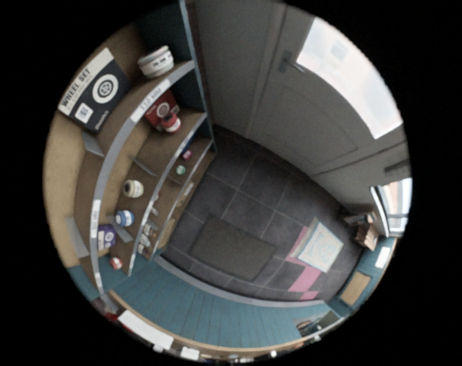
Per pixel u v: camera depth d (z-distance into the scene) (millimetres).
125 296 250
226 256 1098
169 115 459
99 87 100
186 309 475
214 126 1348
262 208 1188
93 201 159
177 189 807
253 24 155
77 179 172
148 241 723
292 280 1001
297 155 1044
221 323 418
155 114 425
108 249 411
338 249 1027
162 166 504
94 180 171
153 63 162
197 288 825
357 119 278
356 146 415
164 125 443
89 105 103
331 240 1072
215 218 1172
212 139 862
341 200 1092
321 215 1151
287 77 405
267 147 1264
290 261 1066
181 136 528
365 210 730
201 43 346
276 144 1108
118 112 205
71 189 139
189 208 1194
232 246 1118
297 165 1207
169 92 402
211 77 656
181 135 529
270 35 190
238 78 583
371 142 270
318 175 1055
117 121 198
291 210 1176
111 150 186
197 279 991
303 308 629
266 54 317
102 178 182
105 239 340
